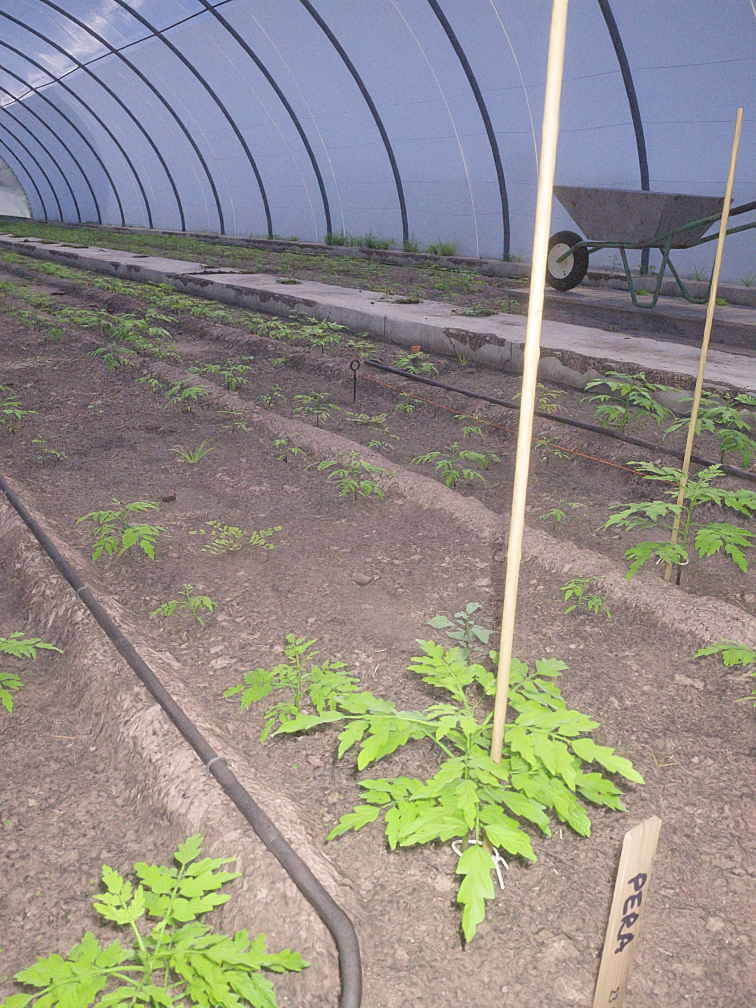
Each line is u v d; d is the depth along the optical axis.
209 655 1.089
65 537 1.453
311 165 9.578
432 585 1.315
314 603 1.233
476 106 6.892
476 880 0.557
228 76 9.410
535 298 0.522
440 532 1.505
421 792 0.616
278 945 0.642
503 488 1.822
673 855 0.754
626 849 0.507
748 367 2.635
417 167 8.050
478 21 6.107
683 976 0.633
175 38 9.351
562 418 2.107
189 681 1.028
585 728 0.633
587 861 0.750
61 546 1.346
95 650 1.024
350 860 0.754
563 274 4.903
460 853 0.698
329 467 1.874
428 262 8.045
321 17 7.317
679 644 1.128
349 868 0.745
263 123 9.755
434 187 7.998
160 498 1.653
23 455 1.916
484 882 0.556
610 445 1.946
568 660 1.081
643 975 0.635
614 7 5.218
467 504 1.608
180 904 0.573
